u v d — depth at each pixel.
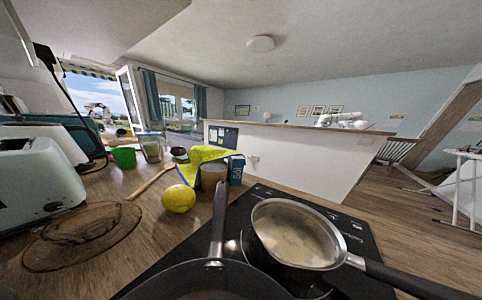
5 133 0.333
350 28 1.559
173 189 0.285
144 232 0.237
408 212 1.439
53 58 0.321
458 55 1.974
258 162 1.501
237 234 0.240
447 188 1.767
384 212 1.414
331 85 3.358
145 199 0.329
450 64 2.251
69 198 0.254
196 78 3.966
